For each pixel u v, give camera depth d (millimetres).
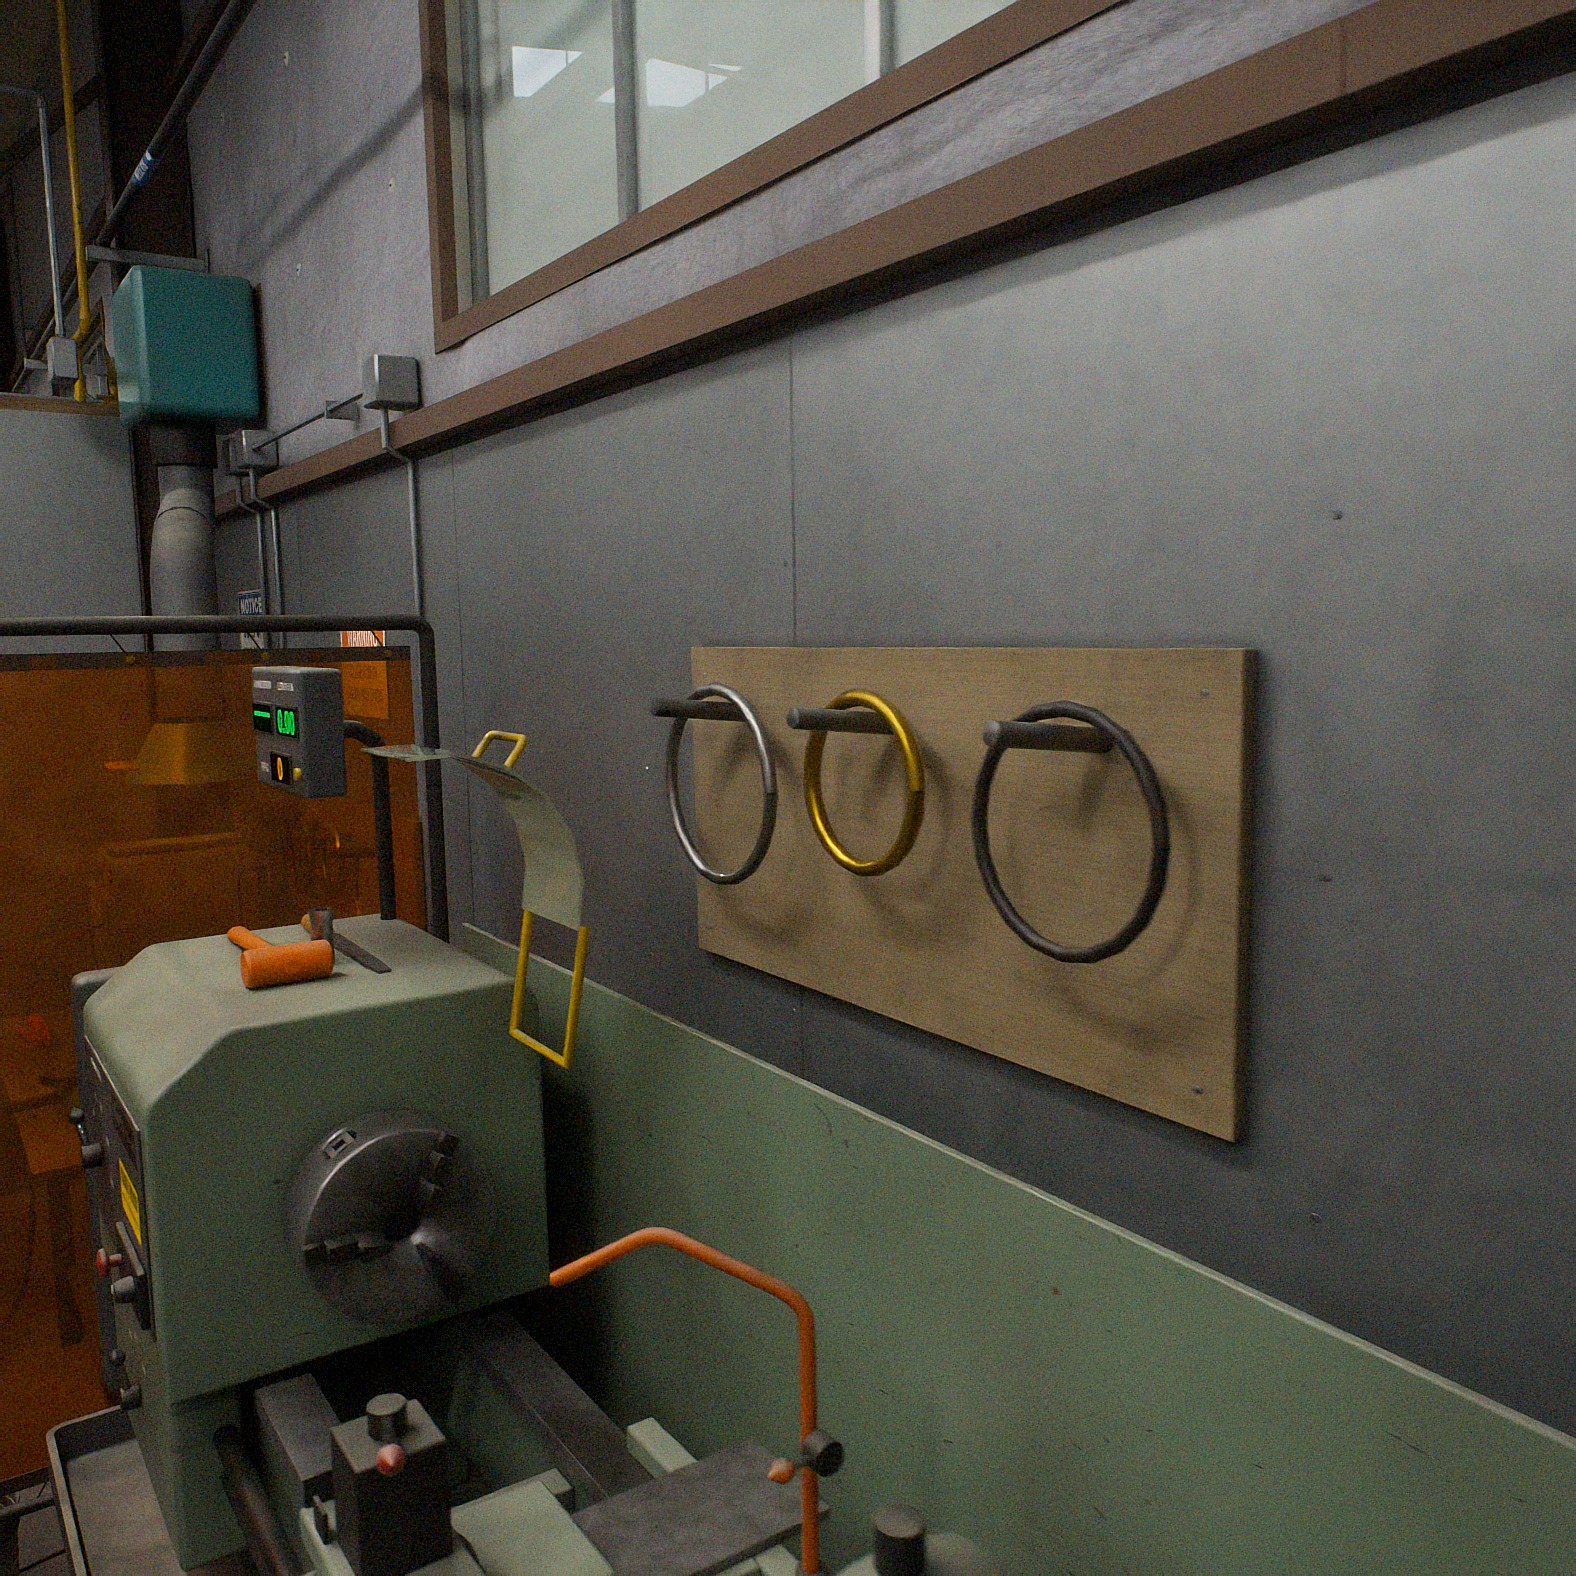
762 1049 1916
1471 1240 1059
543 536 2387
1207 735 1204
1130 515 1283
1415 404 1041
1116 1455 1178
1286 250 1123
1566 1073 988
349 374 3237
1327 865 1138
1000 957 1455
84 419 4362
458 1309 1875
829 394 1660
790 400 1729
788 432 1739
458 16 2667
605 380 2113
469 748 2771
